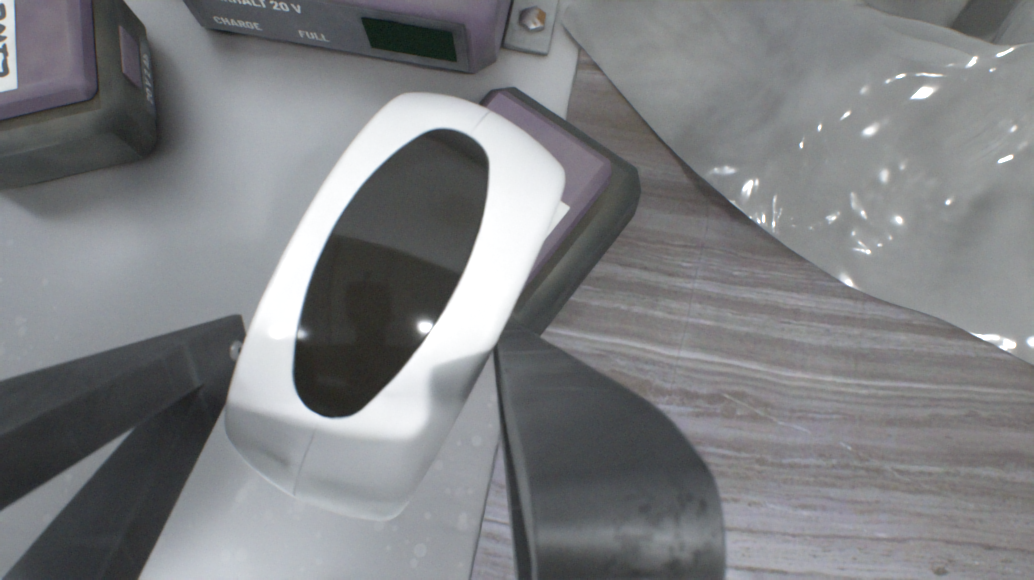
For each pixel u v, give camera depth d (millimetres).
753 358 294
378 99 327
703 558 70
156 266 309
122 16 306
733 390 291
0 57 271
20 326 303
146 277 308
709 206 310
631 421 86
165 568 279
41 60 271
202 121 326
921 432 286
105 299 306
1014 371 292
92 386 101
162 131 325
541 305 263
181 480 125
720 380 292
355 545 281
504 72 330
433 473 287
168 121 326
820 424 287
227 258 310
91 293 306
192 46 335
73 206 316
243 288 306
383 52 318
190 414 127
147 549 115
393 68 331
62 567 105
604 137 319
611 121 320
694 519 70
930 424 287
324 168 319
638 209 310
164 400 118
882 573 273
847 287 301
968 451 284
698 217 309
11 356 300
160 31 338
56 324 303
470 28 288
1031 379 291
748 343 296
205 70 332
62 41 273
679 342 296
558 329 298
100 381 103
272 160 321
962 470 282
